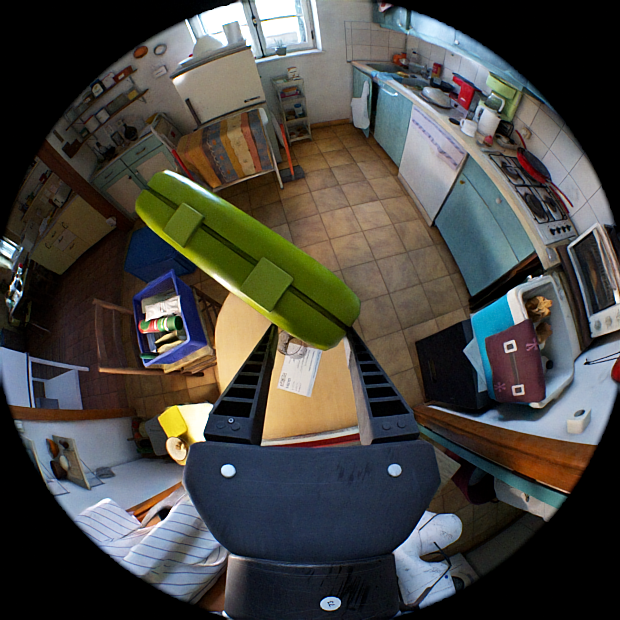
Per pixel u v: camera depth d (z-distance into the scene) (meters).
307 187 1.852
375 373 0.133
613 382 0.187
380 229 1.678
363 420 0.113
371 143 1.966
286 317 0.147
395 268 1.586
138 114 1.169
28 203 0.861
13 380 0.564
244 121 1.200
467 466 0.868
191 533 0.229
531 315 0.511
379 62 1.245
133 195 1.709
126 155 1.259
